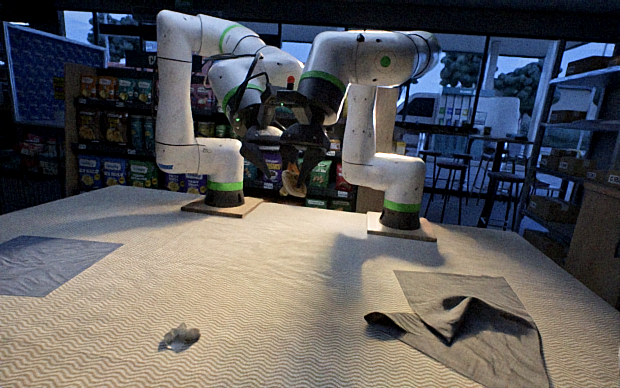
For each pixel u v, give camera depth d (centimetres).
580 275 187.1
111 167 235.2
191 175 229.8
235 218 122.2
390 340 62.1
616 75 206.9
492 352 61.1
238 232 108.8
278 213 132.6
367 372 53.8
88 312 62.5
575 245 194.3
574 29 500.2
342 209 226.2
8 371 48.0
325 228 120.0
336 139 214.2
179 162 116.2
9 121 417.7
